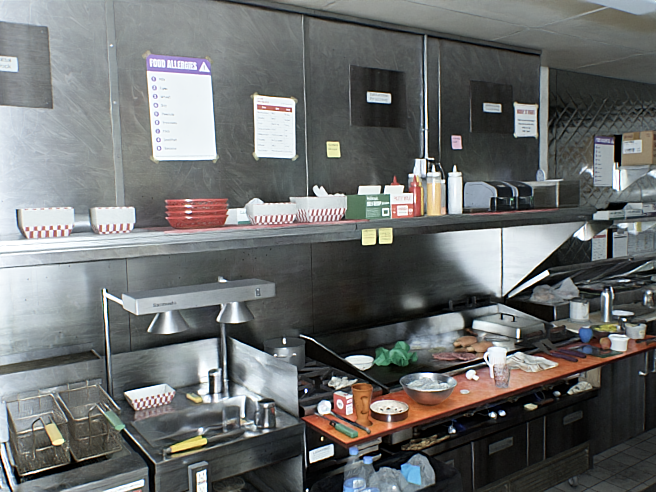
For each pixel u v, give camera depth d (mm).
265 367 2568
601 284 4772
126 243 2050
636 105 5052
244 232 2301
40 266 2512
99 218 2063
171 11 2470
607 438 3722
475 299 3921
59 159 2260
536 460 3162
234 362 2834
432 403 2448
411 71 3227
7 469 1988
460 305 3923
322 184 2941
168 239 2133
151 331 2211
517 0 2804
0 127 2144
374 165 3119
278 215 2444
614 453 4026
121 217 2108
